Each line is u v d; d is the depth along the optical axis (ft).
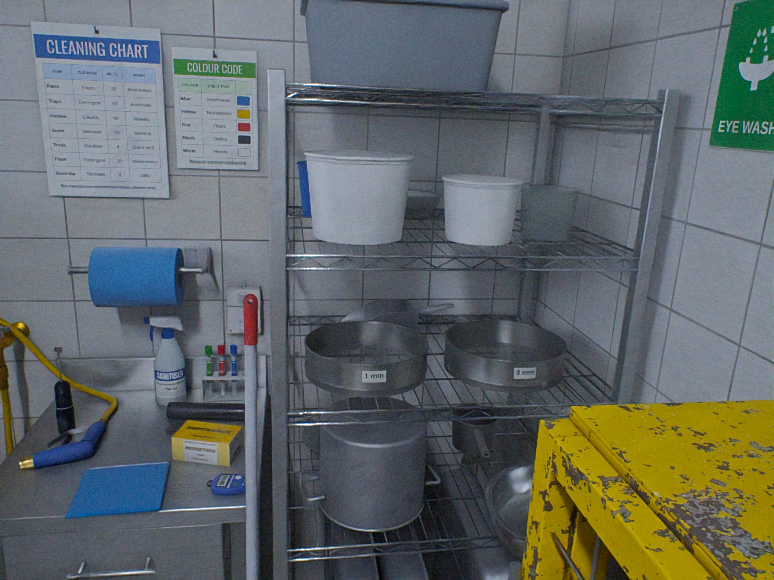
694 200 3.856
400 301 5.870
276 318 3.847
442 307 5.719
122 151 5.315
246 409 4.071
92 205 5.442
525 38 5.584
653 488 1.120
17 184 5.306
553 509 1.391
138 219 5.531
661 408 1.438
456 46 3.959
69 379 5.684
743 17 3.421
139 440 5.031
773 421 1.396
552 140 5.882
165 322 5.488
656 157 3.920
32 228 5.422
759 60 3.306
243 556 4.501
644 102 4.180
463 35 3.940
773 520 1.042
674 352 4.061
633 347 4.278
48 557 4.167
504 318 6.326
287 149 5.551
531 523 1.459
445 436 5.961
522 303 6.186
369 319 5.820
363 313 5.818
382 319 5.450
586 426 1.362
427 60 3.966
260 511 6.535
